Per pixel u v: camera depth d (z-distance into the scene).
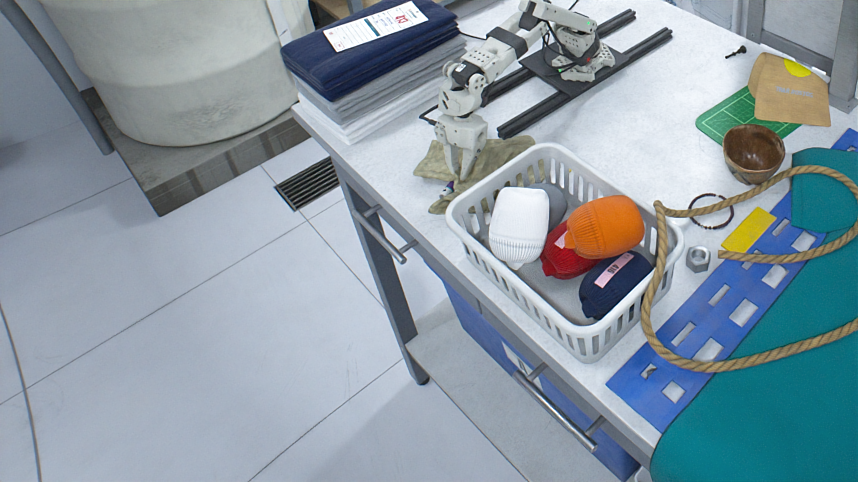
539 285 0.892
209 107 2.105
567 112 1.188
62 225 2.046
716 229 0.974
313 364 1.679
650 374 0.785
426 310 1.827
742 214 1.000
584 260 0.874
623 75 1.278
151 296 1.833
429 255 1.082
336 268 1.932
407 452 1.507
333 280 1.897
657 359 0.798
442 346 1.540
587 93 1.232
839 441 0.712
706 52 1.344
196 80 2.041
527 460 1.331
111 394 1.634
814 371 0.781
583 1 1.504
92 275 1.897
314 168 2.277
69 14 1.893
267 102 2.235
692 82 1.262
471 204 0.920
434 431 1.550
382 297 1.471
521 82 1.252
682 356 0.802
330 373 1.660
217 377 1.645
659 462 0.710
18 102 2.308
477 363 1.508
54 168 2.243
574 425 0.842
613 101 1.214
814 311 0.848
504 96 1.224
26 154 2.303
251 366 1.668
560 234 0.887
